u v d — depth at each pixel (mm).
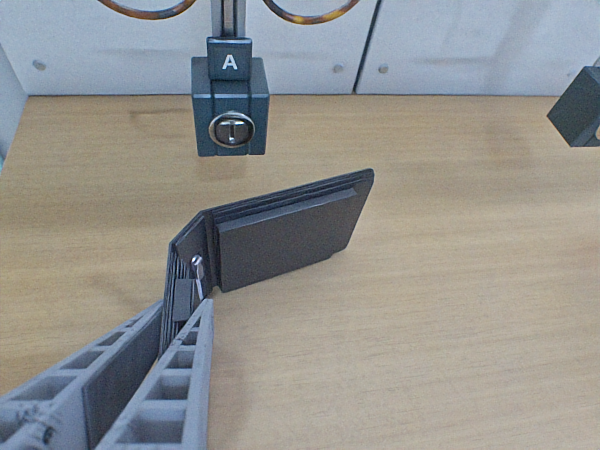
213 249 222
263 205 205
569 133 281
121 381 123
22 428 82
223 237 200
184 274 180
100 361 114
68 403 95
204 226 197
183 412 91
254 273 250
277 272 263
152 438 91
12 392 96
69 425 95
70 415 96
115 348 123
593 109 261
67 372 107
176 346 125
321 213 221
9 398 94
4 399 93
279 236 222
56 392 107
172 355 118
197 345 125
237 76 204
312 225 228
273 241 224
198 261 206
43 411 88
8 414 90
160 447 77
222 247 207
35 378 103
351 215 249
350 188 223
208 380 135
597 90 257
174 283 173
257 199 201
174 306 164
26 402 92
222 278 238
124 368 126
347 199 221
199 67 212
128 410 89
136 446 77
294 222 217
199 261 207
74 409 98
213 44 187
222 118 209
